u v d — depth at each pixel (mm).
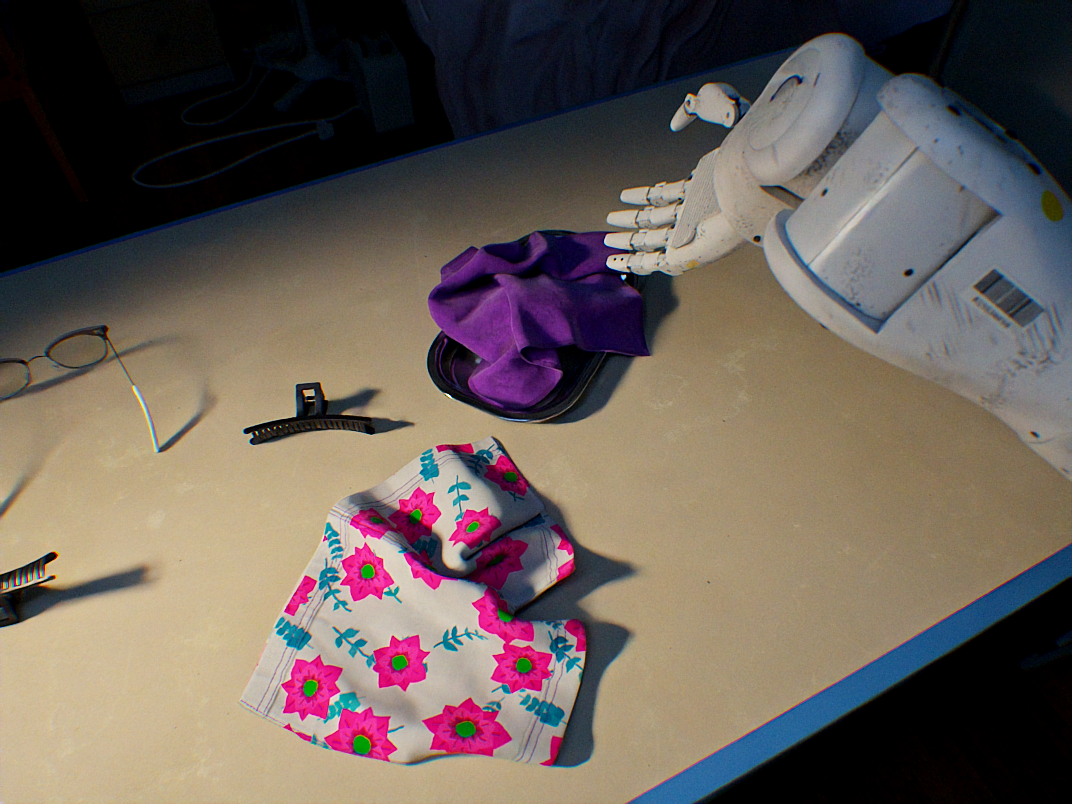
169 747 527
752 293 800
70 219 2108
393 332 768
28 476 665
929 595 594
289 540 626
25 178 2228
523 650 557
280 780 514
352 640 572
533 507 630
